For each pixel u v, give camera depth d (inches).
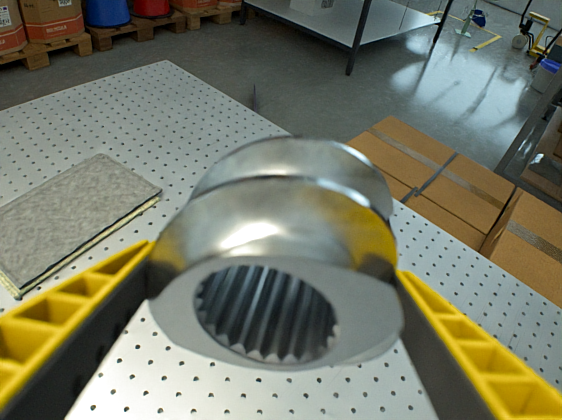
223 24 130.57
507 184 52.59
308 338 3.77
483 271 22.70
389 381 16.91
